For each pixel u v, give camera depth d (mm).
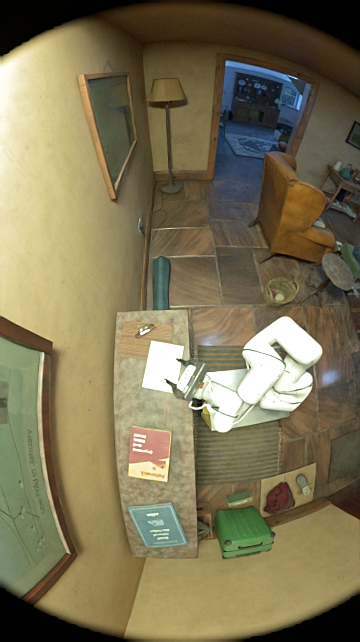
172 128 1704
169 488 664
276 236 1594
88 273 665
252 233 2148
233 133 3538
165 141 1892
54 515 231
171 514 600
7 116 109
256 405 784
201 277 1924
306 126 1383
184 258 2003
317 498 1144
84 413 565
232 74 2509
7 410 236
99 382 725
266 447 1389
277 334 553
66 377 491
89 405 611
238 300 1844
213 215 2238
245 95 3269
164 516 595
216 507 1204
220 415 595
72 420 482
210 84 1072
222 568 563
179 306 1820
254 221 2083
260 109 3519
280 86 2537
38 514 193
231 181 2553
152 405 795
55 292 457
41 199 339
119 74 417
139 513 596
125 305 1178
